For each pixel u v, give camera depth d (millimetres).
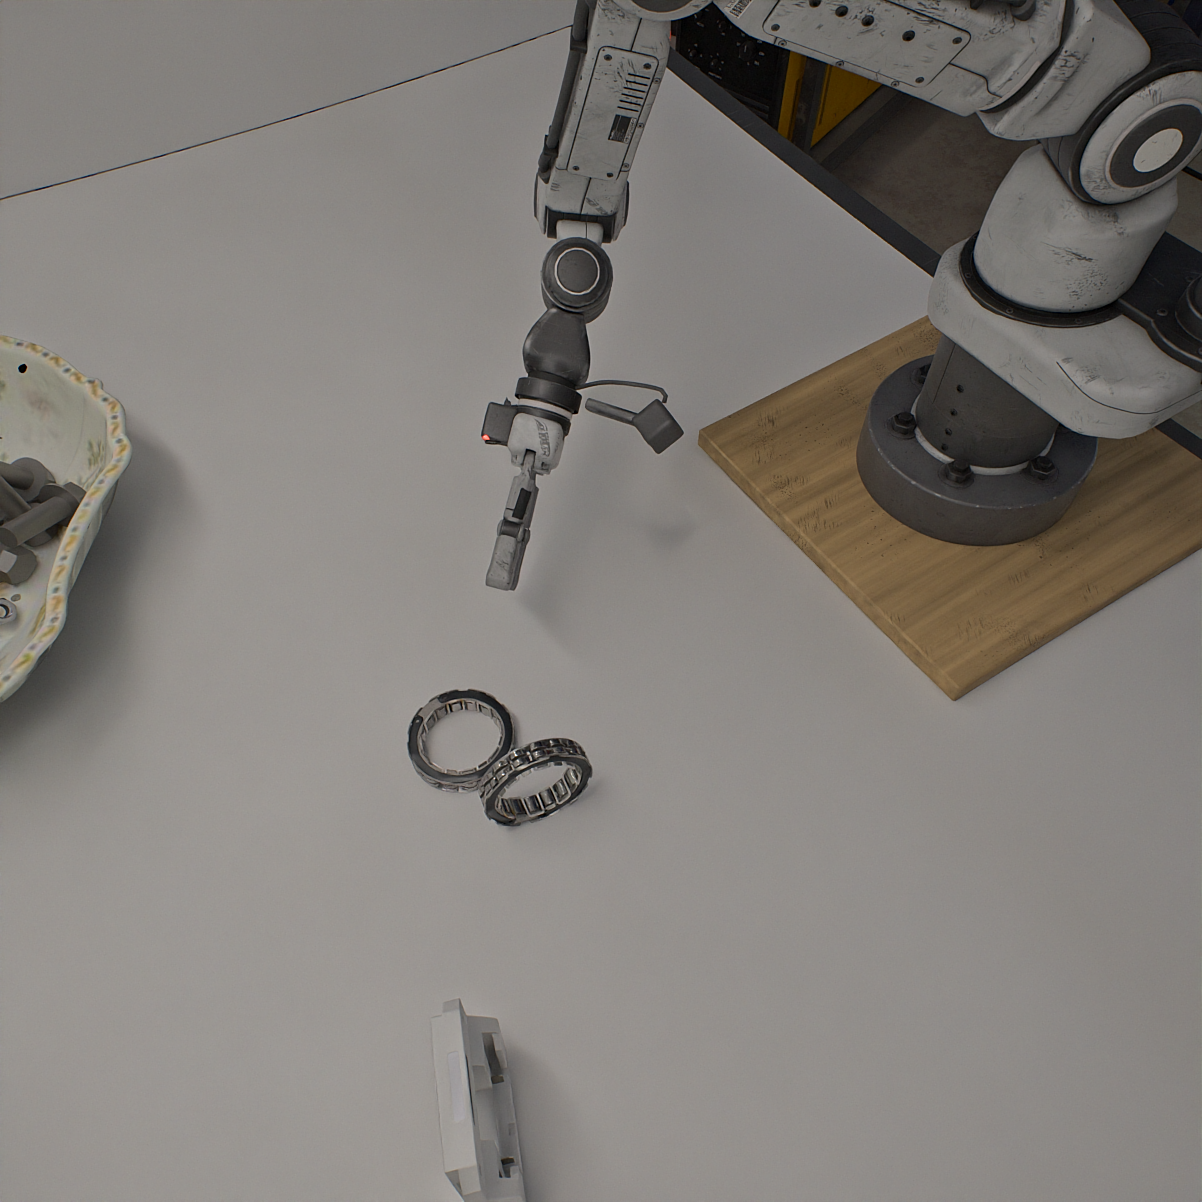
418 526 850
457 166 1132
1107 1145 602
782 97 2113
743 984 644
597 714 750
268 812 707
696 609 804
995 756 734
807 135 2191
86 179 1102
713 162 1140
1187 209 2582
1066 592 792
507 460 893
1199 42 595
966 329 713
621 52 570
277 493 868
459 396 936
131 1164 594
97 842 696
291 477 879
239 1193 585
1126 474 859
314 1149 595
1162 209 646
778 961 652
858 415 898
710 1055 622
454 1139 480
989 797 717
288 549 835
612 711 752
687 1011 635
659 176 1126
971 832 702
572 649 782
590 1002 637
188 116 1118
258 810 707
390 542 840
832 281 1029
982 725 748
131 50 1053
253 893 675
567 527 850
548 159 666
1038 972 652
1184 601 811
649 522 854
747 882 680
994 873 686
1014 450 781
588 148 642
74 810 709
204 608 802
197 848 693
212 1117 605
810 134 2200
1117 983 650
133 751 733
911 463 805
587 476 883
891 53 560
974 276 711
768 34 551
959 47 555
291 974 647
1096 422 668
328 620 796
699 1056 621
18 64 1014
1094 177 617
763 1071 617
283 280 1023
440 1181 586
